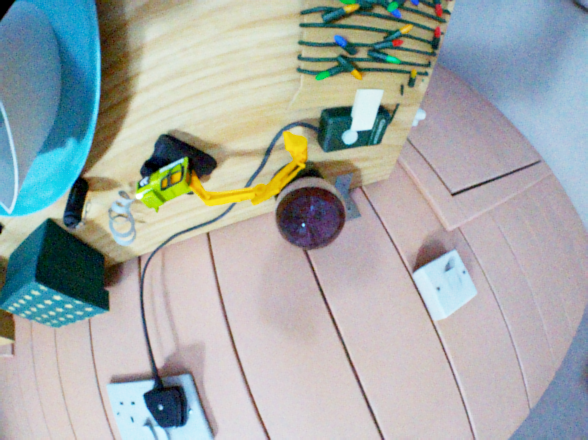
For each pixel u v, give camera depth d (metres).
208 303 0.257
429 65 0.148
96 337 0.213
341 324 0.252
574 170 0.357
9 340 0.086
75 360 0.187
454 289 0.236
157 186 0.155
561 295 0.252
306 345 0.239
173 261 0.281
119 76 0.095
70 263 0.163
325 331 0.247
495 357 0.217
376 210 0.332
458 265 0.257
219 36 0.107
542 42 0.250
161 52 0.098
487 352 0.223
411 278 0.286
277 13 0.106
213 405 0.198
